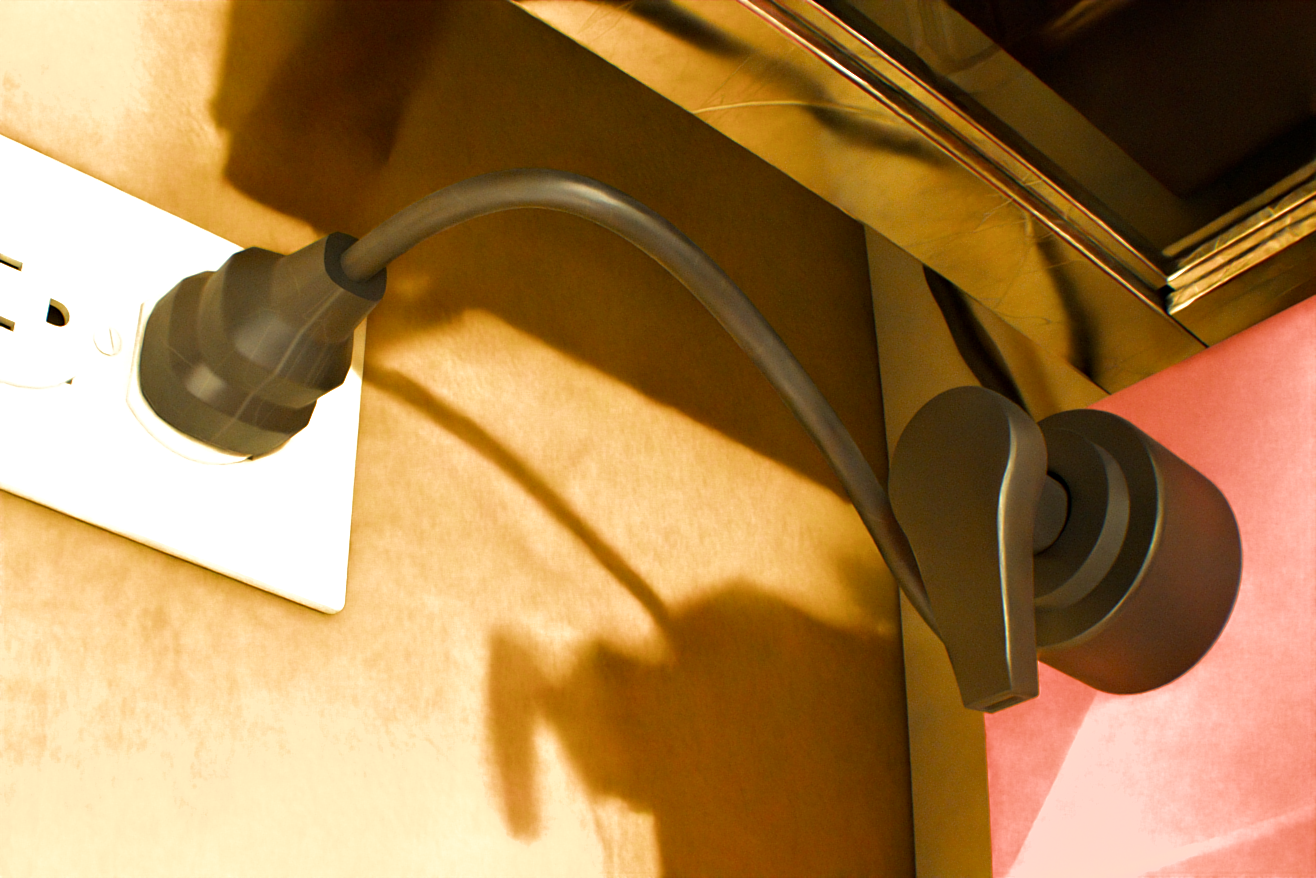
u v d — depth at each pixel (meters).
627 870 0.372
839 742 0.432
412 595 0.363
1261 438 0.241
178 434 0.332
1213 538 0.228
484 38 0.446
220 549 0.331
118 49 0.367
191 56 0.380
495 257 0.417
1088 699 0.250
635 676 0.395
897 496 0.226
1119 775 0.244
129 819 0.304
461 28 0.442
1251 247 0.335
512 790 0.361
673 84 0.301
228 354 0.315
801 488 0.460
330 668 0.343
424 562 0.368
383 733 0.346
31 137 0.344
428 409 0.385
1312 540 0.229
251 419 0.327
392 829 0.338
